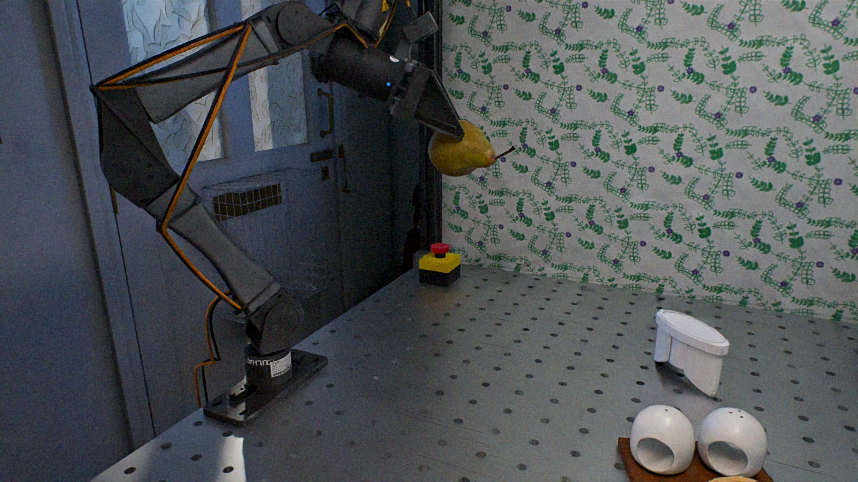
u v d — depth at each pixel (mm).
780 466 659
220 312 1827
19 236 1259
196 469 659
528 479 641
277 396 788
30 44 1225
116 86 588
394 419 751
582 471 653
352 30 727
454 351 929
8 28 1185
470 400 795
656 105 1066
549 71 1134
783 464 662
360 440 709
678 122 1057
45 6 1237
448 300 1132
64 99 1296
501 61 1170
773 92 980
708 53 1006
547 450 689
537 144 1185
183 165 1630
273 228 1972
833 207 988
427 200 1301
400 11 2371
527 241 1254
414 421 747
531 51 1138
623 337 974
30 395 1327
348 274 2393
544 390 816
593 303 1114
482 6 1156
